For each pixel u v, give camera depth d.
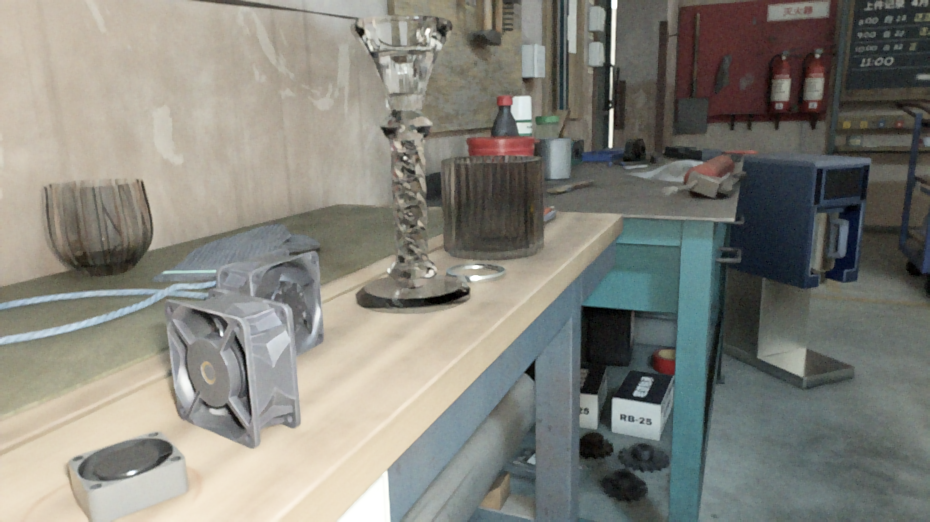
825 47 5.139
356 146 1.119
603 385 1.830
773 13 5.217
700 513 1.727
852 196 2.388
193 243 0.746
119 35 0.692
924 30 4.750
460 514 0.663
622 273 1.220
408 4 1.221
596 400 1.719
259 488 0.262
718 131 5.562
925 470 1.909
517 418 0.835
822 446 2.048
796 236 2.405
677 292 1.190
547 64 2.065
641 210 1.145
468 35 1.484
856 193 2.392
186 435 0.306
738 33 5.336
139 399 0.346
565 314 0.650
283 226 0.714
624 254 1.211
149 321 0.468
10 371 0.383
